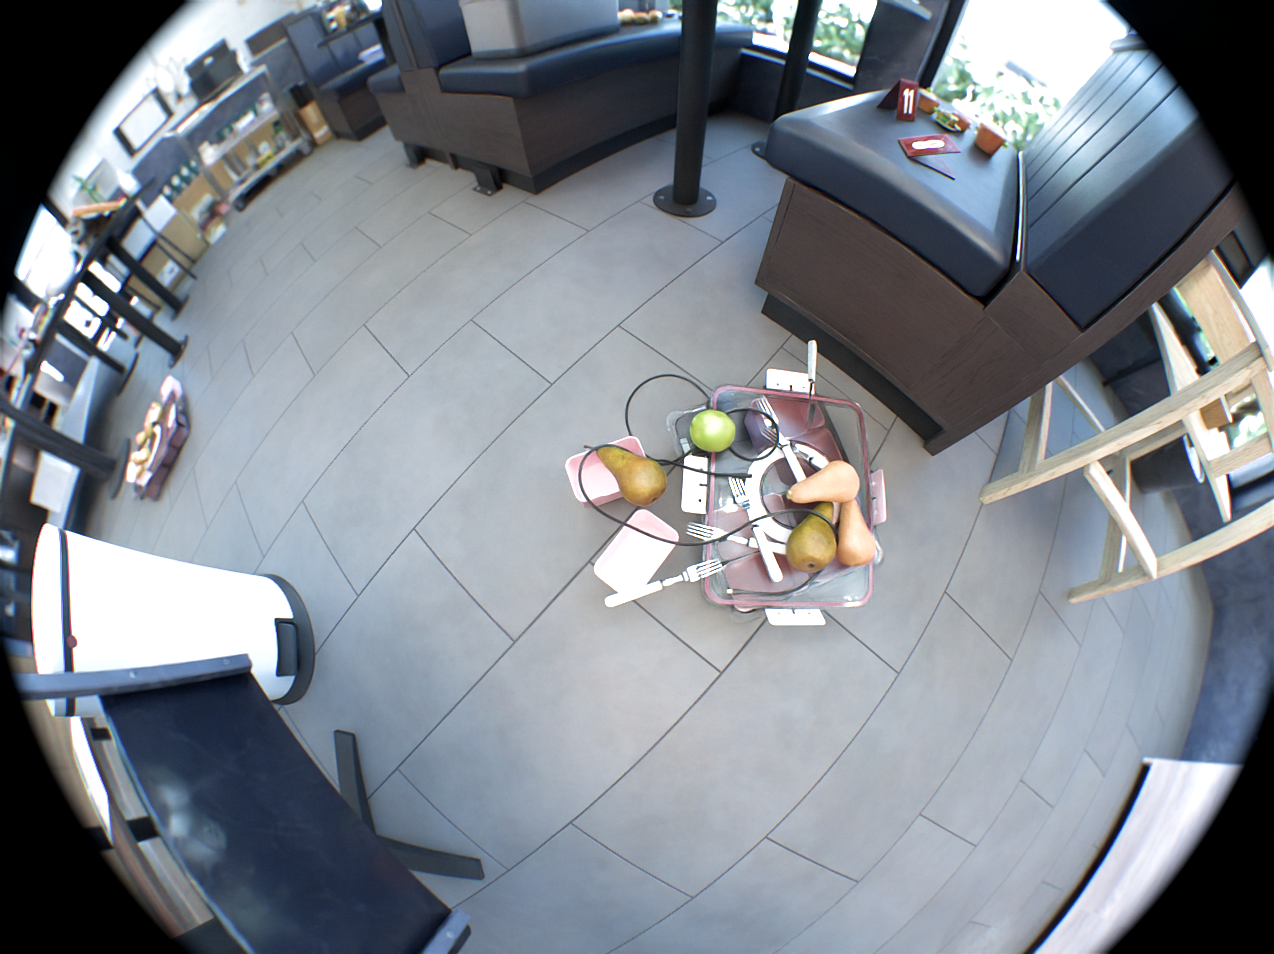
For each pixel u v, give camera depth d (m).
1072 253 0.240
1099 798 0.372
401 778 0.532
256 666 0.459
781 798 0.534
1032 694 0.549
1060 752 0.478
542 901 0.455
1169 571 0.300
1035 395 0.642
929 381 0.603
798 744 0.567
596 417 0.756
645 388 0.774
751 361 0.795
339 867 0.160
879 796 0.518
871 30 0.576
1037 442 0.570
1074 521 0.674
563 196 0.990
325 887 0.130
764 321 0.829
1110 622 0.573
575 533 0.688
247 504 0.700
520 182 0.980
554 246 0.912
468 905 0.436
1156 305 0.404
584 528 0.691
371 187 1.118
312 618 0.625
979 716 0.551
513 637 0.632
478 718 0.584
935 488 0.709
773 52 0.927
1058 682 0.547
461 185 1.048
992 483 0.673
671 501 0.705
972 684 0.576
